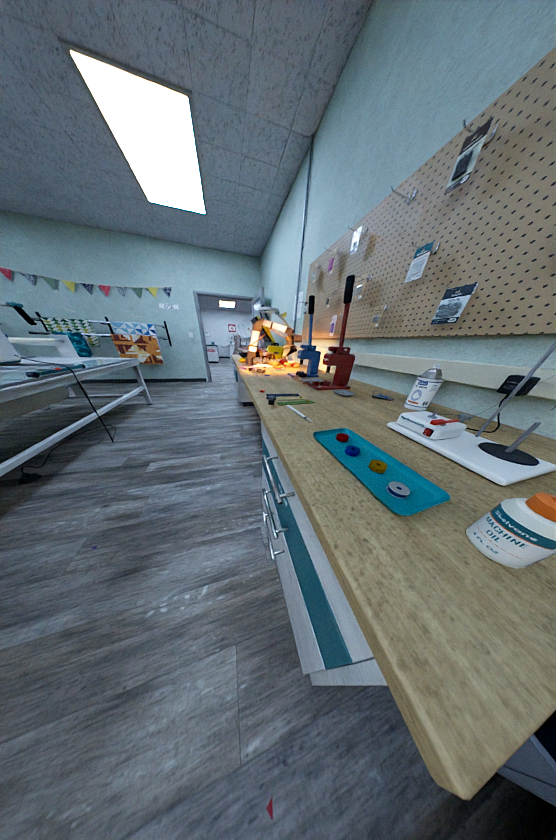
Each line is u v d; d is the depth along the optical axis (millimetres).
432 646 120
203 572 701
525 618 134
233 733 416
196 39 856
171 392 3009
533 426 290
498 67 454
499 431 455
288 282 1946
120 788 360
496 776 385
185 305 3097
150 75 977
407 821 345
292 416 489
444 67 552
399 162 708
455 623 130
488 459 305
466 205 515
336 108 1002
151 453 1404
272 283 2517
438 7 551
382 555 171
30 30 852
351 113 907
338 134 1008
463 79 515
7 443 1446
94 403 2372
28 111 1166
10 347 1027
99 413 1458
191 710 439
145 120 1179
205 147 1333
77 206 2013
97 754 389
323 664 299
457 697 102
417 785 374
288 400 625
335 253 1026
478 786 82
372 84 783
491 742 91
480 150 478
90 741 401
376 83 765
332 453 314
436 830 340
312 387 818
